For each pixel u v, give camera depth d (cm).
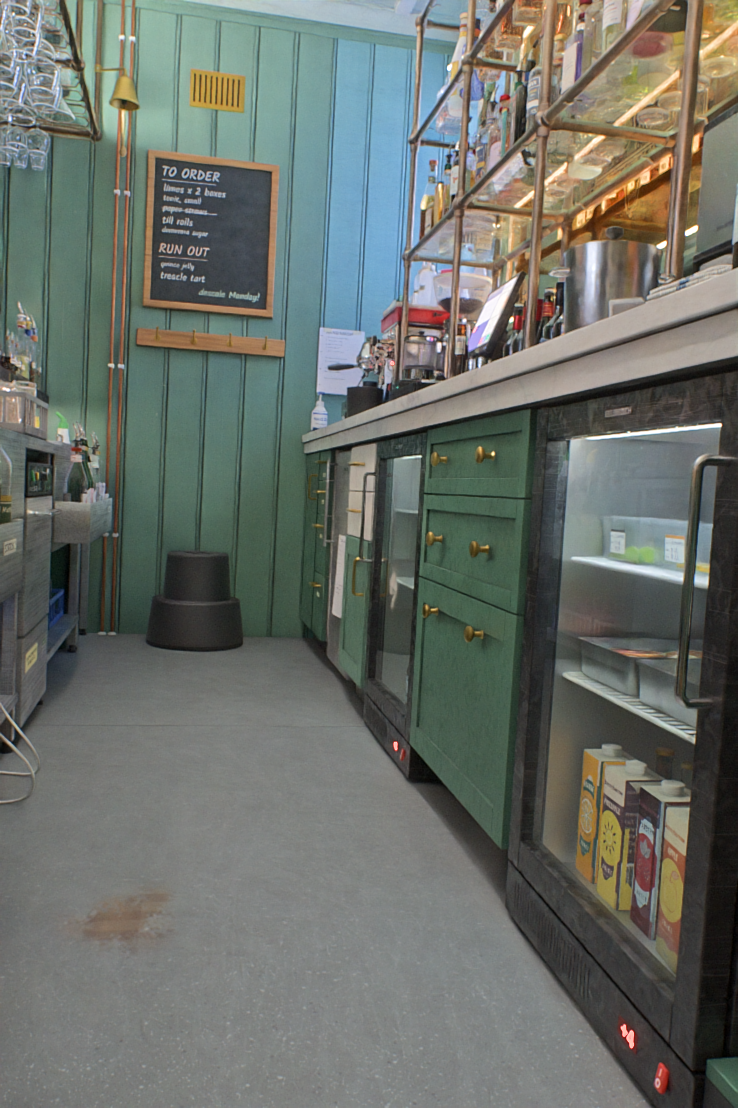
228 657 385.2
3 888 160.5
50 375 414.5
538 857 147.9
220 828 193.9
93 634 423.3
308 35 423.6
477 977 139.4
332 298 435.5
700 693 103.3
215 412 429.5
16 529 160.1
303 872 174.0
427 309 361.8
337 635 352.0
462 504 192.9
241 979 135.2
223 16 415.1
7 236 407.2
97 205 412.3
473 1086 113.6
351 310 437.6
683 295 103.8
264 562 439.6
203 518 432.5
